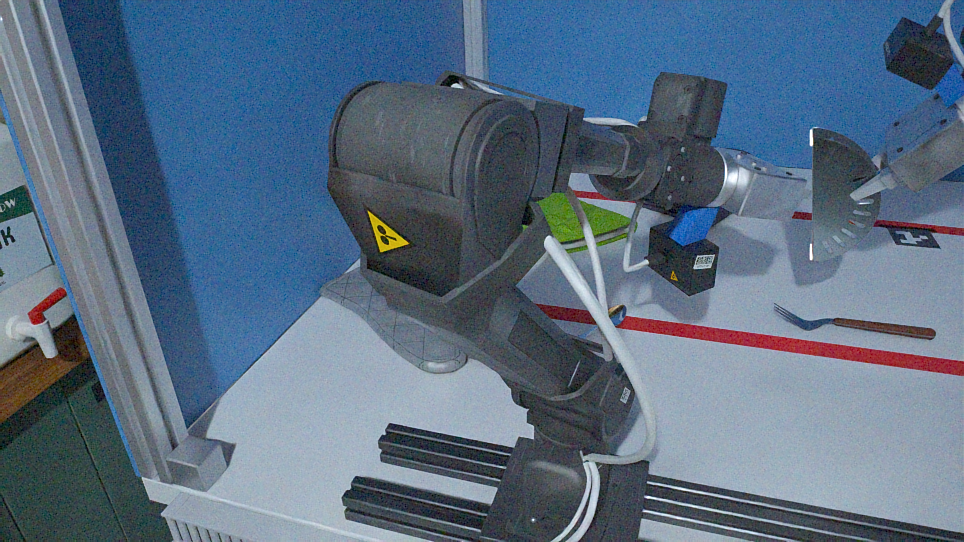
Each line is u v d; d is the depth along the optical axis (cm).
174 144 68.3
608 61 140.7
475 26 141.7
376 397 79.5
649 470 68.2
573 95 146.3
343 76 98.4
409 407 77.8
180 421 68.2
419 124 29.5
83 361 87.2
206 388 77.7
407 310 35.7
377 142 30.5
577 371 47.5
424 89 31.4
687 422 74.1
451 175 28.7
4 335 75.0
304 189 92.4
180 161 69.4
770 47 130.1
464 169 28.1
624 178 50.4
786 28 127.7
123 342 59.8
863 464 67.7
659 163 49.8
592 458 51.6
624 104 143.9
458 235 29.3
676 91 55.8
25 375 75.9
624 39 137.7
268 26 80.3
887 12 121.3
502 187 30.4
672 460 69.3
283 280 90.2
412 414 76.7
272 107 83.2
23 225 75.5
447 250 30.4
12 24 46.8
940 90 62.9
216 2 71.3
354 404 78.5
